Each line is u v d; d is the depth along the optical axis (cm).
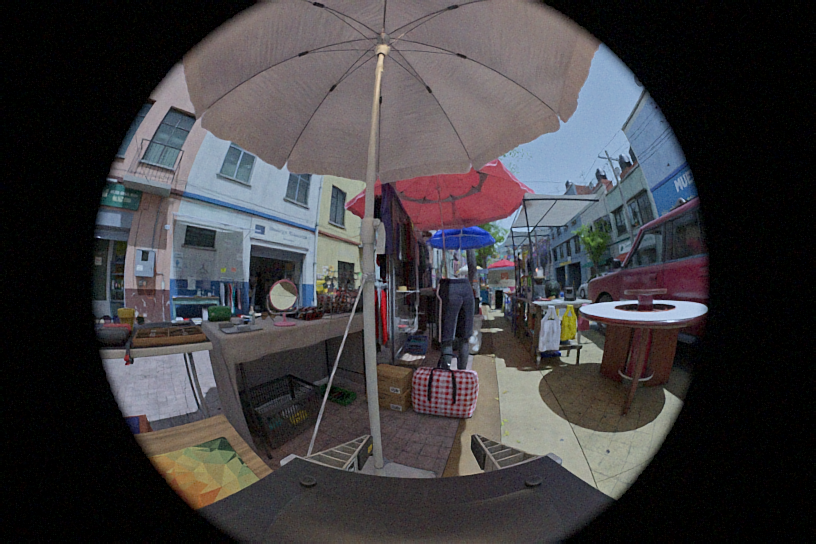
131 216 117.3
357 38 59.3
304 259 663.5
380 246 53.0
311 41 49.7
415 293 238.1
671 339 44.9
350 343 175.7
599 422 60.2
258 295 810.3
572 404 93.3
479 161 139.3
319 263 718.1
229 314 88.2
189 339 41.0
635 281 135.5
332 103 105.4
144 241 162.8
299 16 26.7
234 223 399.1
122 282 124.0
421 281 352.5
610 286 201.2
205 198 303.4
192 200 272.5
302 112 101.8
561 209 217.0
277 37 34.6
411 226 204.8
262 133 96.1
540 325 184.5
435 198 374.4
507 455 7.1
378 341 206.3
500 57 54.9
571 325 151.8
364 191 226.4
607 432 47.8
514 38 36.2
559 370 155.2
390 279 205.4
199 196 286.1
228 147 338.0
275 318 114.8
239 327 67.3
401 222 207.7
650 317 48.8
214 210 337.3
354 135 134.6
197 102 36.6
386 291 219.6
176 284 250.0
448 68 79.1
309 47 54.1
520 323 300.5
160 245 205.9
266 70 55.3
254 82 58.0
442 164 153.1
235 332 64.8
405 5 33.0
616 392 77.3
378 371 143.4
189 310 279.0
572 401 96.8
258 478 12.0
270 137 103.9
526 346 256.8
